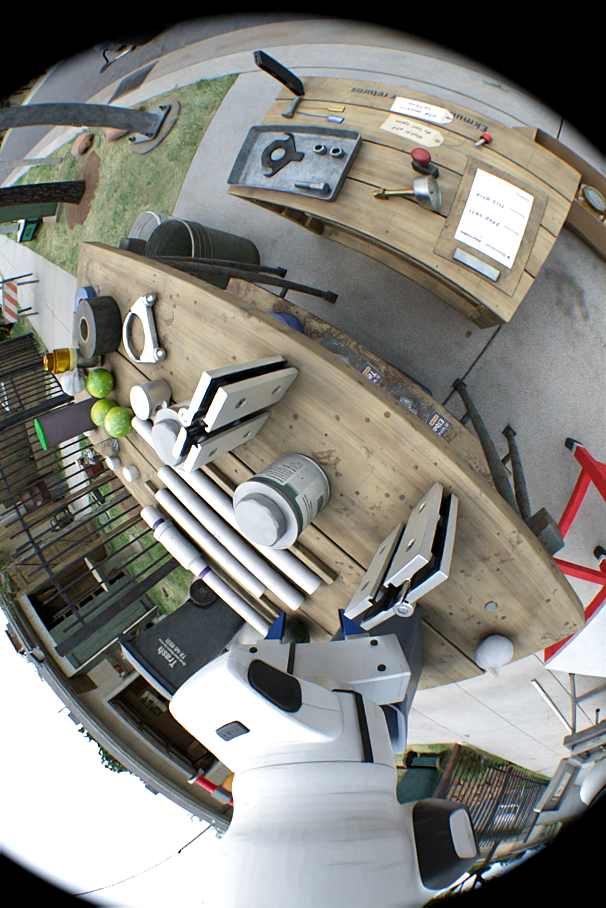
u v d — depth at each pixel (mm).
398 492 250
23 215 1250
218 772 3886
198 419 228
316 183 337
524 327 537
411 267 652
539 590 185
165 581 3245
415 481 236
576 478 576
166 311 319
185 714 112
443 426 610
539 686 833
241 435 284
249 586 435
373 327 837
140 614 4028
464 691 1231
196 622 2118
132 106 586
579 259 285
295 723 94
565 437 570
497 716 1116
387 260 682
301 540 355
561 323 444
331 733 92
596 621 236
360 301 818
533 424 637
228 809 3157
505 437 717
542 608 186
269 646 199
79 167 1138
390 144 229
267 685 109
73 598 4179
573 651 278
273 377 228
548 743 798
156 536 523
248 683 104
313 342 265
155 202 1031
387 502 262
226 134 633
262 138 321
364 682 149
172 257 478
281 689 112
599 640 227
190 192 897
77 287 431
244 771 86
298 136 290
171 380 370
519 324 543
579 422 518
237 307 263
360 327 863
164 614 4271
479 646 233
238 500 279
